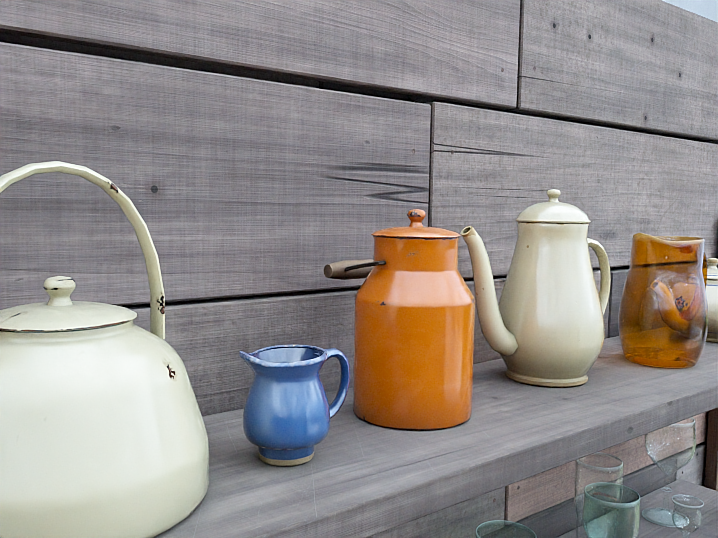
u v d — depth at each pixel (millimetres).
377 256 649
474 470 545
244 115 667
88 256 586
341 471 527
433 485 516
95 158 583
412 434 615
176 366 458
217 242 660
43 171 437
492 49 880
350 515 467
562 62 970
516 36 906
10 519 371
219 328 668
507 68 900
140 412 412
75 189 575
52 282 445
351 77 744
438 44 820
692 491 1225
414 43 796
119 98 592
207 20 636
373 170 773
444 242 632
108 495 389
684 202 1225
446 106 838
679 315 1058
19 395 384
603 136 1051
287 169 703
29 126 549
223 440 591
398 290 621
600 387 787
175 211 631
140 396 415
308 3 702
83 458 386
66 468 381
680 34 1166
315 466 536
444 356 621
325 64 721
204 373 662
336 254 750
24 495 373
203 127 642
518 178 933
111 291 600
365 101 759
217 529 430
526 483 998
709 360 938
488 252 907
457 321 625
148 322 623
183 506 432
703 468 1355
